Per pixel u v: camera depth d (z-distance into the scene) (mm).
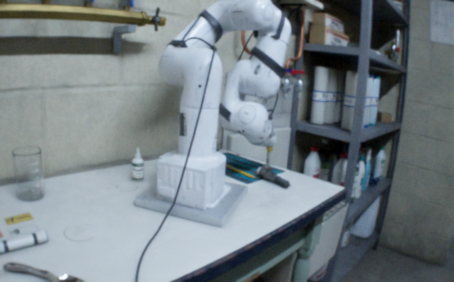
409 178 1956
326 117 1514
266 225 609
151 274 423
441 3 1649
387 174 2070
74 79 732
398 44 1803
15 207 528
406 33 1822
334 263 1374
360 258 1774
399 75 1945
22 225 473
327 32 1382
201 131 632
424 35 1780
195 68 608
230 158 1029
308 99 1597
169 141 1000
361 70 1221
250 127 745
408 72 1896
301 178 900
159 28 893
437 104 1776
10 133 619
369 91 1504
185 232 555
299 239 814
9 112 610
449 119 1725
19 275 346
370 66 1907
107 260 437
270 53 750
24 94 634
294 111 1463
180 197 620
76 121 756
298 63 1422
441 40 1696
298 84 1285
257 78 752
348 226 1852
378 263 1897
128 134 884
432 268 1776
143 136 924
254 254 545
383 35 1988
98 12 650
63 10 585
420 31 1796
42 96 672
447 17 1638
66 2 666
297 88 1285
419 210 1911
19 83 620
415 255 1930
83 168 792
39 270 353
